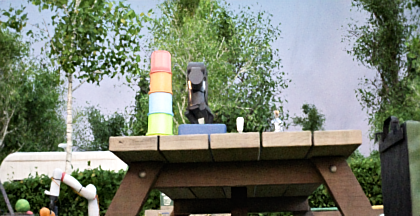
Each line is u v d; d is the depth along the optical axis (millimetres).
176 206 2897
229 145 1589
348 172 1725
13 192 6800
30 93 34468
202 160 1775
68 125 7144
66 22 7510
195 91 2280
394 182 1911
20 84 33448
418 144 1774
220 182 1786
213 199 2894
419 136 1785
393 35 35387
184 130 1909
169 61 2015
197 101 2258
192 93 2277
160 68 1989
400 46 34829
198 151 1626
